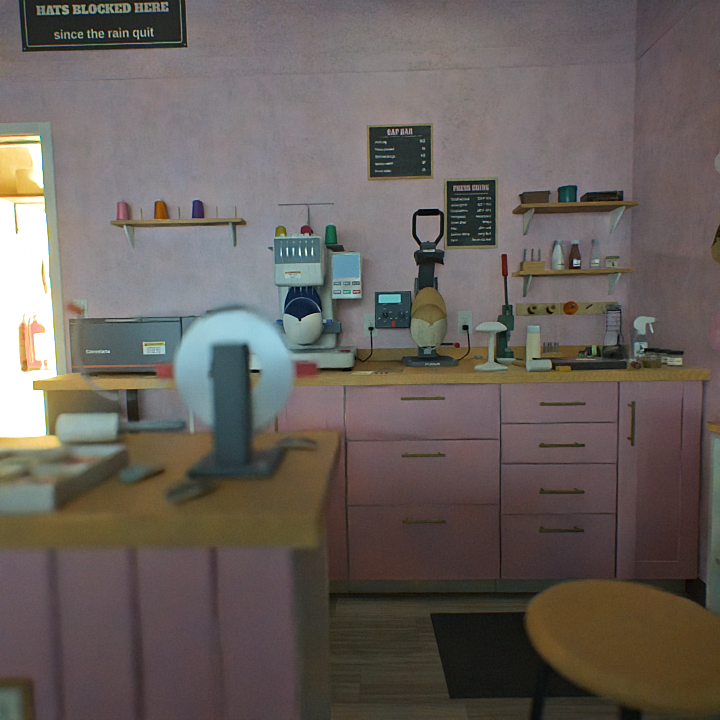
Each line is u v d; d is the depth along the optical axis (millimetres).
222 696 647
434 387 2088
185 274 2695
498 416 2090
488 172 2616
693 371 2016
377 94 2601
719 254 1753
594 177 2605
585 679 755
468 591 2232
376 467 2119
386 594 2226
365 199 2642
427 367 2299
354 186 2639
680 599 933
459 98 2593
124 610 642
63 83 2637
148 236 2685
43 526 624
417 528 2134
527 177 2613
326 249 2334
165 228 2680
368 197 2641
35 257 4505
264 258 2678
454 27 2564
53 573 645
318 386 2100
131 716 652
